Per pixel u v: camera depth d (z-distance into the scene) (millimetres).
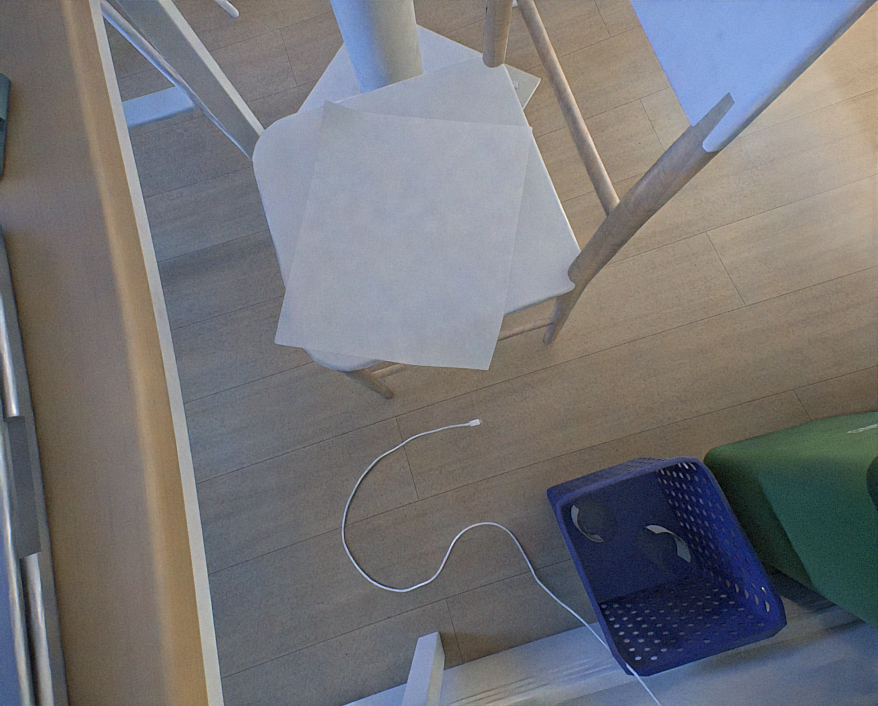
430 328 528
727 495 820
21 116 287
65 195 272
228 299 1061
